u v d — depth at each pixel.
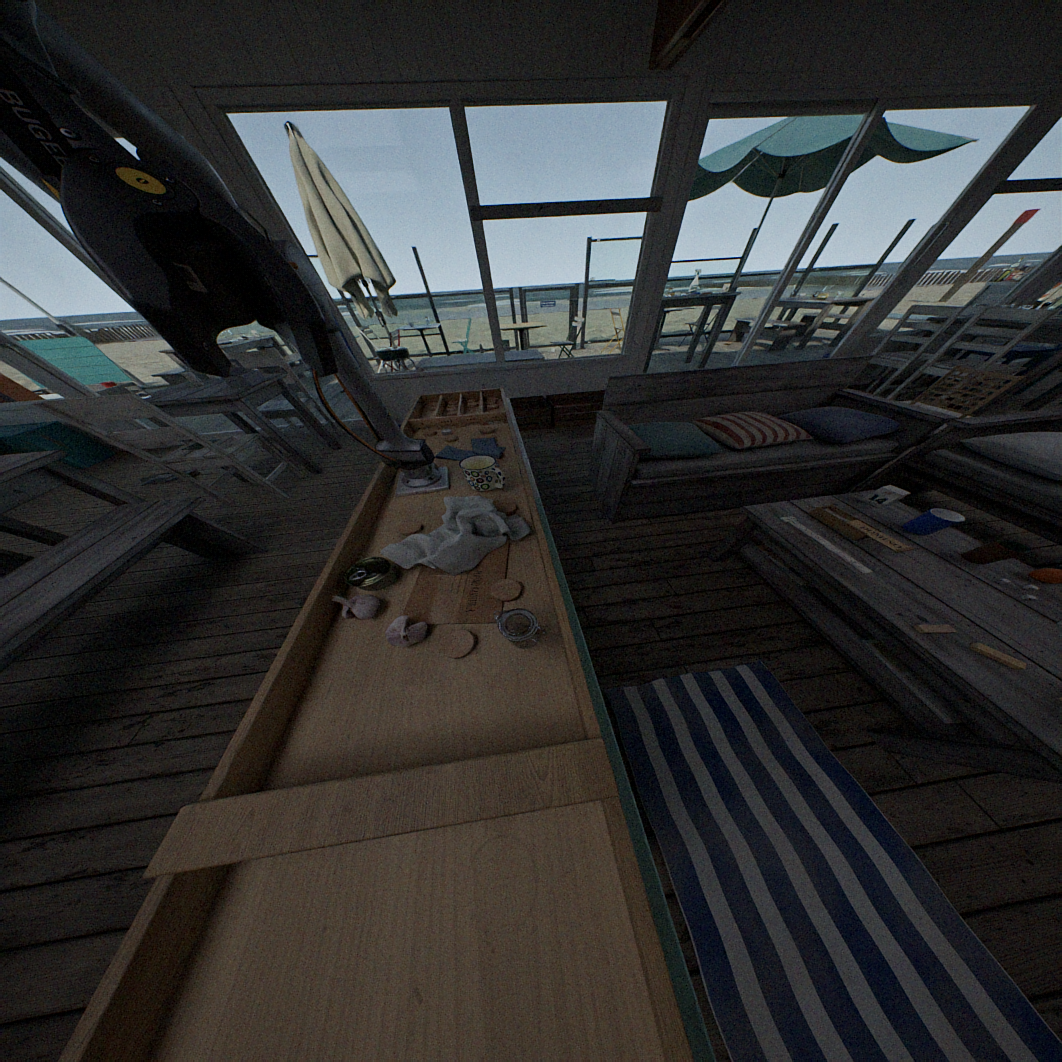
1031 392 2.816
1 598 0.874
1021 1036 0.499
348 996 0.203
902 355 2.590
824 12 1.345
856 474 1.487
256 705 0.309
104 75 0.201
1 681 1.086
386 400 2.715
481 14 1.249
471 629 0.416
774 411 1.602
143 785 0.827
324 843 0.220
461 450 0.868
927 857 0.657
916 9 1.368
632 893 0.202
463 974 0.207
